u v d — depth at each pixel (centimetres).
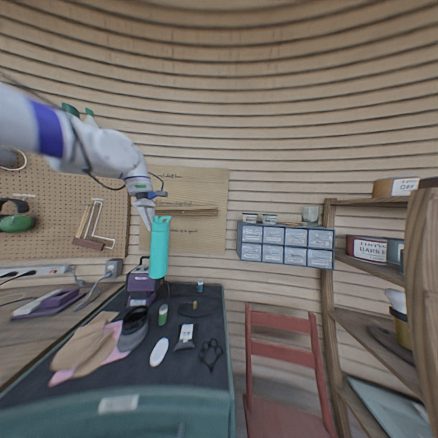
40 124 26.0
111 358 46.2
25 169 84.5
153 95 83.9
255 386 87.3
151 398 39.5
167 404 39.4
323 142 82.0
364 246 70.2
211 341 50.2
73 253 85.3
